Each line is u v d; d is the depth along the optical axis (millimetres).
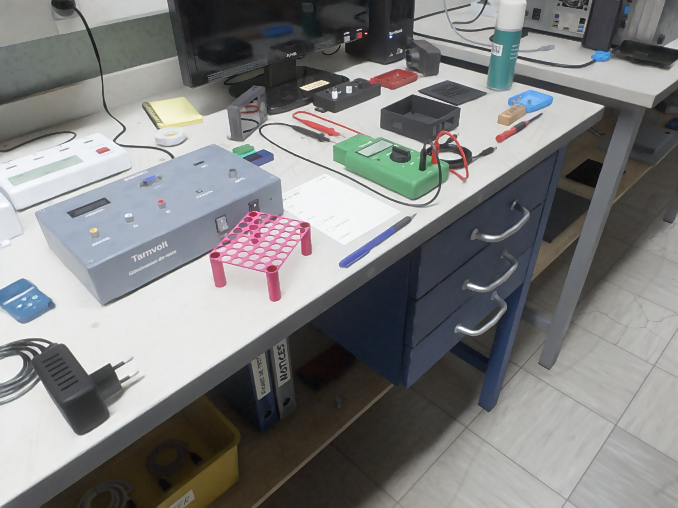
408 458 1368
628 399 1504
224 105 988
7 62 848
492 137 858
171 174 654
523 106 922
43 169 718
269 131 888
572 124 896
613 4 1174
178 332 510
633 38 1215
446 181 742
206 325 517
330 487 1307
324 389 1323
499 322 1287
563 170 2232
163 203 586
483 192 735
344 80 1049
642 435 1408
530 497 1277
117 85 973
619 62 1171
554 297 1862
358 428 1444
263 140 860
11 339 505
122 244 535
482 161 790
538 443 1396
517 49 985
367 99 992
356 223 658
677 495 1271
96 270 512
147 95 1024
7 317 530
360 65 1170
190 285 567
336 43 1061
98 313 533
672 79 1078
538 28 1365
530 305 1831
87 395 403
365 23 1096
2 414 435
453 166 767
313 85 1027
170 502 965
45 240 639
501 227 928
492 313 1802
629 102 1046
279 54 971
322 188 729
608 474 1320
